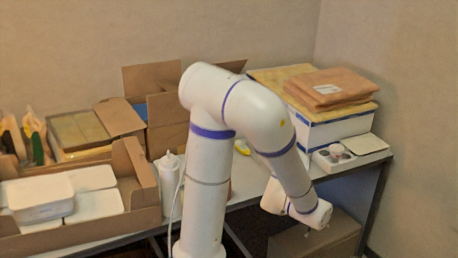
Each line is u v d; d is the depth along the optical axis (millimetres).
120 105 2006
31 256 1480
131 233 1611
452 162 2002
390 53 2136
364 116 2164
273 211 1535
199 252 1241
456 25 1806
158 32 2059
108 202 1603
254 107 957
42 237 1455
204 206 1164
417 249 2337
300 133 2077
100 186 1672
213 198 1158
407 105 2133
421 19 1938
